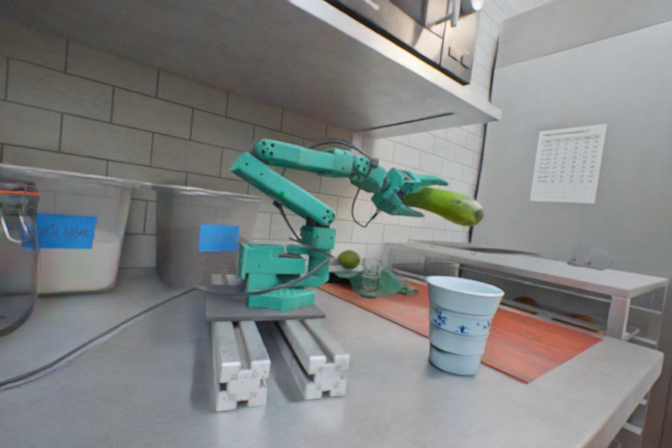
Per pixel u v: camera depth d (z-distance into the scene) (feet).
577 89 3.918
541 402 1.088
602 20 3.767
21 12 1.683
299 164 1.321
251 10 1.433
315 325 1.201
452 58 2.065
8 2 1.599
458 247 3.222
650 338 3.056
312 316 1.262
